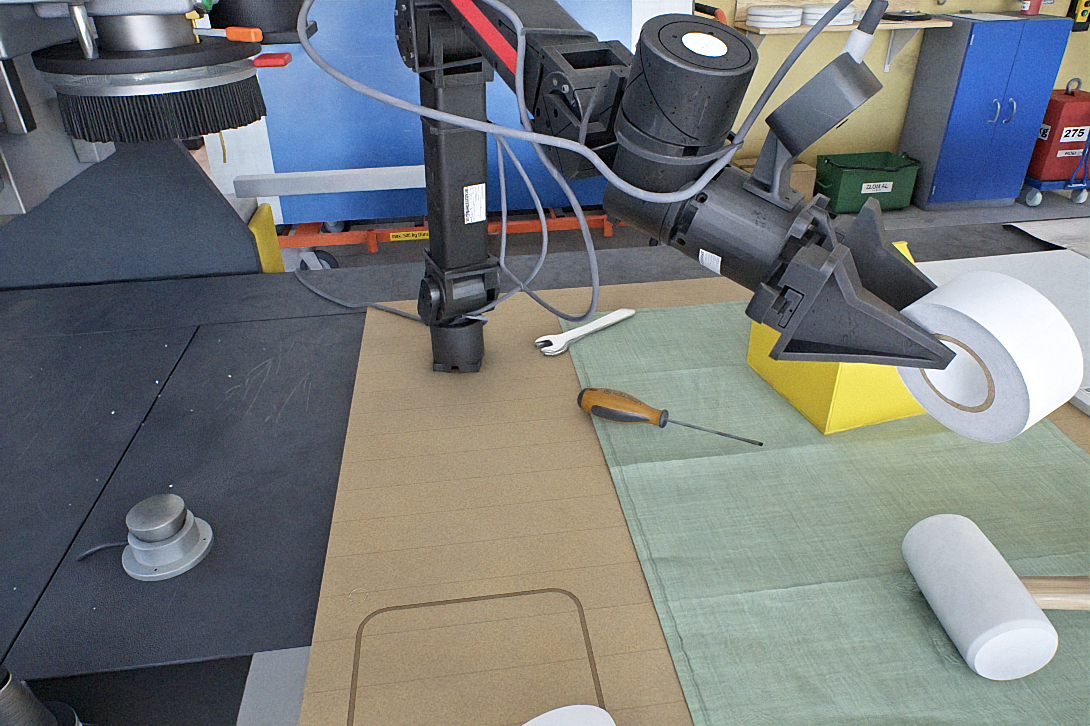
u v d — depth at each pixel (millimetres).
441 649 524
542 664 512
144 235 1130
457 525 634
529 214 3905
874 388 719
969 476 674
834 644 520
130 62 608
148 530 595
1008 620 467
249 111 699
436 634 536
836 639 523
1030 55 3457
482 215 745
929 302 366
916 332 360
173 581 604
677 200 400
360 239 3030
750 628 533
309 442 765
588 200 3240
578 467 698
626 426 753
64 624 568
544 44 479
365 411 788
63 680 693
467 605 558
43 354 941
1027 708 474
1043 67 3495
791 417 760
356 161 3053
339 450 752
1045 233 1207
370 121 3000
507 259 1181
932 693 485
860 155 3927
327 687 500
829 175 3785
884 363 373
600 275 1119
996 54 3434
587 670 507
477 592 569
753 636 527
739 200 397
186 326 1004
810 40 399
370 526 635
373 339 928
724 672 502
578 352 886
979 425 377
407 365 870
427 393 816
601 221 3129
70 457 752
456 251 753
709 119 376
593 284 563
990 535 608
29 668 534
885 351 375
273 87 2906
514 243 3550
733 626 535
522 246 3513
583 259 1175
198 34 681
